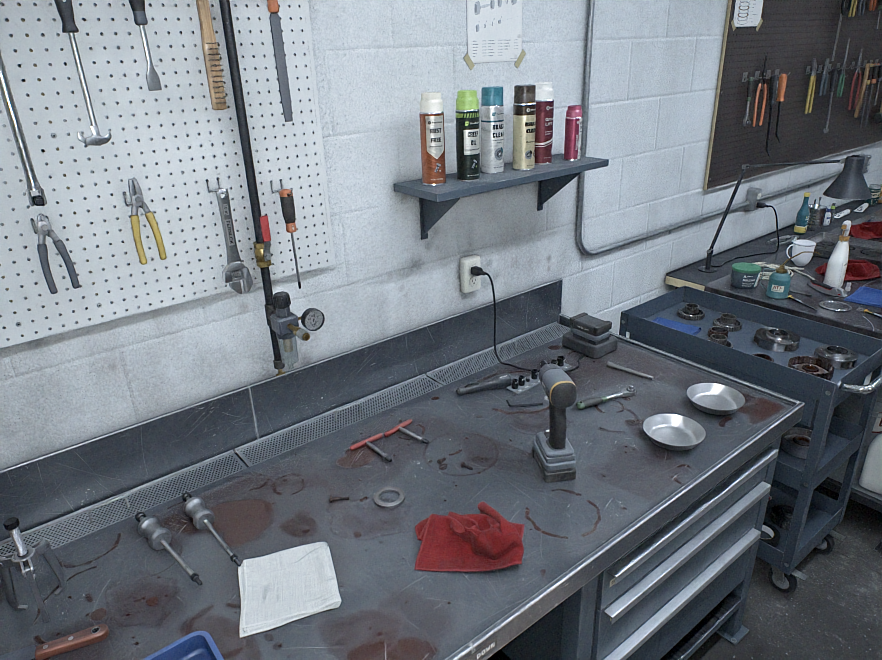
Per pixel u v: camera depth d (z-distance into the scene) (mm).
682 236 2832
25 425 1390
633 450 1611
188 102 1378
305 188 1608
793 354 2217
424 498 1467
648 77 2357
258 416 1720
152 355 1517
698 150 2706
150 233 1409
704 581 1725
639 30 2249
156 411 1564
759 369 2062
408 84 1732
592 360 2072
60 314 1368
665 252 2782
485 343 2198
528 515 1402
